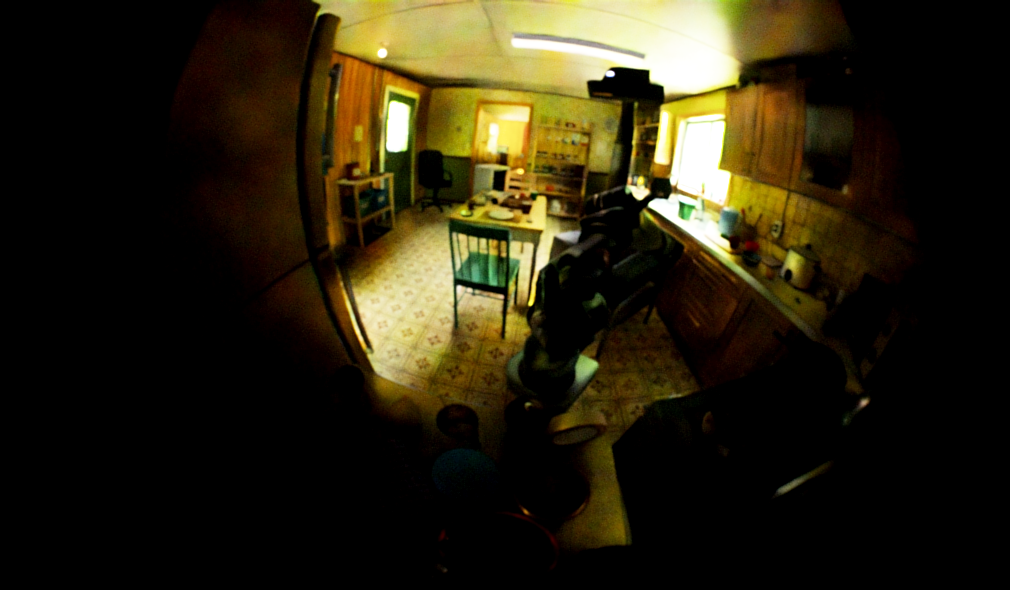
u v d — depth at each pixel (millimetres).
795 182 880
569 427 246
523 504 155
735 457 187
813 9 294
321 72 229
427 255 2572
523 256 2937
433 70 2924
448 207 4419
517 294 1987
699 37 1172
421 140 4242
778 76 932
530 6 1261
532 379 508
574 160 4309
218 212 84
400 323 1489
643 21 1212
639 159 4362
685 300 1587
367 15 1088
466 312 1800
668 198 276
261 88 122
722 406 338
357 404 198
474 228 1349
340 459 106
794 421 186
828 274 701
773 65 1019
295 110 201
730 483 129
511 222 1851
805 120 757
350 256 2142
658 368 1371
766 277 934
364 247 2409
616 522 117
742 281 1043
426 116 4235
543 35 1719
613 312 1355
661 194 279
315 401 196
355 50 1707
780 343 638
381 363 1091
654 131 3391
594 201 376
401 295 1804
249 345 100
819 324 472
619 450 462
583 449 271
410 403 268
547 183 4654
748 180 1617
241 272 120
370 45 1680
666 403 388
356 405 216
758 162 1219
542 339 466
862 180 386
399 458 159
